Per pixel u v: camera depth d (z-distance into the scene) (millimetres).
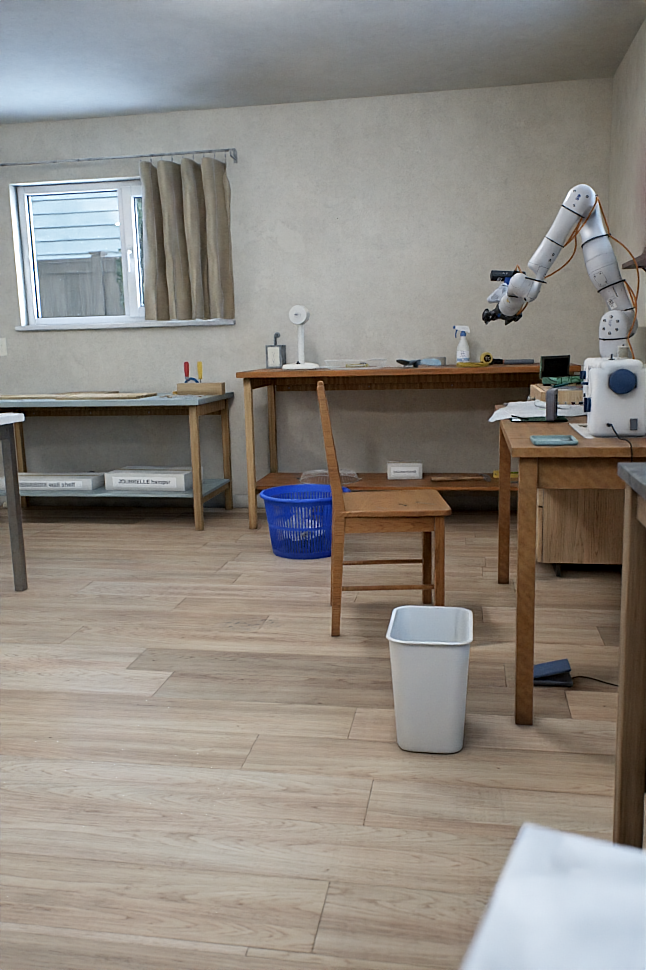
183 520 4920
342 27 3673
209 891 1563
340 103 4742
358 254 4869
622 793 1490
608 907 416
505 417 2807
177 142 4940
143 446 5312
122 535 4560
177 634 2962
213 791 1911
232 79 4345
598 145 4546
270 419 5057
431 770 1980
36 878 1616
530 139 4600
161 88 4468
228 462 5147
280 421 5126
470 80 4465
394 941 1421
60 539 4502
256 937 1439
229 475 5161
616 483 2061
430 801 1848
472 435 4936
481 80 4470
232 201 4944
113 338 5221
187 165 4778
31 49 3855
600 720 2218
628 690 1455
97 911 1517
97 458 5381
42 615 3215
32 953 1417
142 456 5325
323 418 2768
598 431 2208
